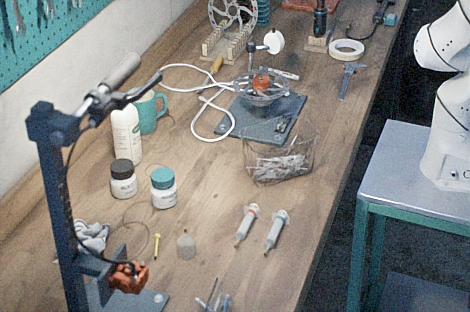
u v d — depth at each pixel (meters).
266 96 1.826
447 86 1.744
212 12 2.302
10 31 1.435
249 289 1.400
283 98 1.989
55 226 1.215
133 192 1.650
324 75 2.120
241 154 1.788
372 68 2.149
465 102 1.707
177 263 1.466
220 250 1.496
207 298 1.383
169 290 1.403
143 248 1.507
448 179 1.812
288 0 2.543
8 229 1.547
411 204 1.757
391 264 2.787
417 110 3.635
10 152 1.541
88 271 1.243
